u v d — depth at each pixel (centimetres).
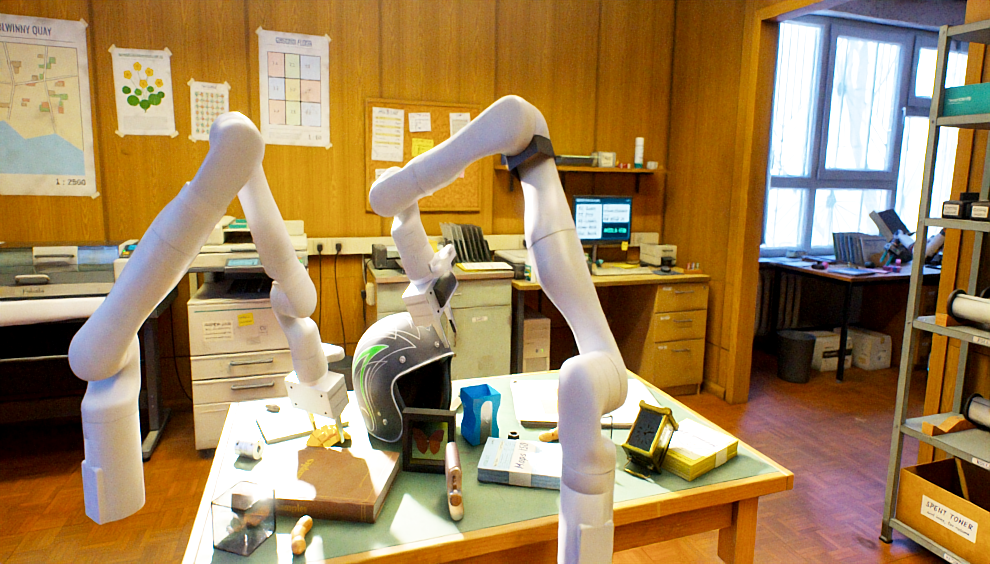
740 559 134.6
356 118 369.2
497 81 396.6
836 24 504.4
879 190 551.0
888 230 489.1
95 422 104.2
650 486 123.8
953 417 233.8
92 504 106.7
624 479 126.4
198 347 289.0
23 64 307.9
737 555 134.1
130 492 108.8
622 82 429.2
